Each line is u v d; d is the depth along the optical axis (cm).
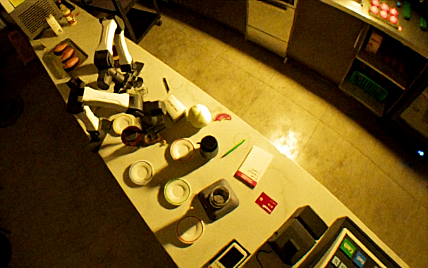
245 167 68.2
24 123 278.9
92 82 145.6
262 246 44.5
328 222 32.9
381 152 55.0
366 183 54.1
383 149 54.5
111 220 151.9
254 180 62.8
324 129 103.7
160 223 71.4
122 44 115.7
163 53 246.7
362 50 79.4
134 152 99.6
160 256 115.3
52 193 193.0
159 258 114.5
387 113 59.7
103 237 144.1
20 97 312.3
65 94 150.0
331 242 24.2
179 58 230.4
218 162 76.4
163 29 272.1
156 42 263.5
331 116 104.6
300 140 113.1
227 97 173.4
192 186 75.6
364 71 90.8
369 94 79.5
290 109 132.4
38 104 291.2
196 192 73.1
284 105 137.7
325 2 90.1
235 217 58.2
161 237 67.1
